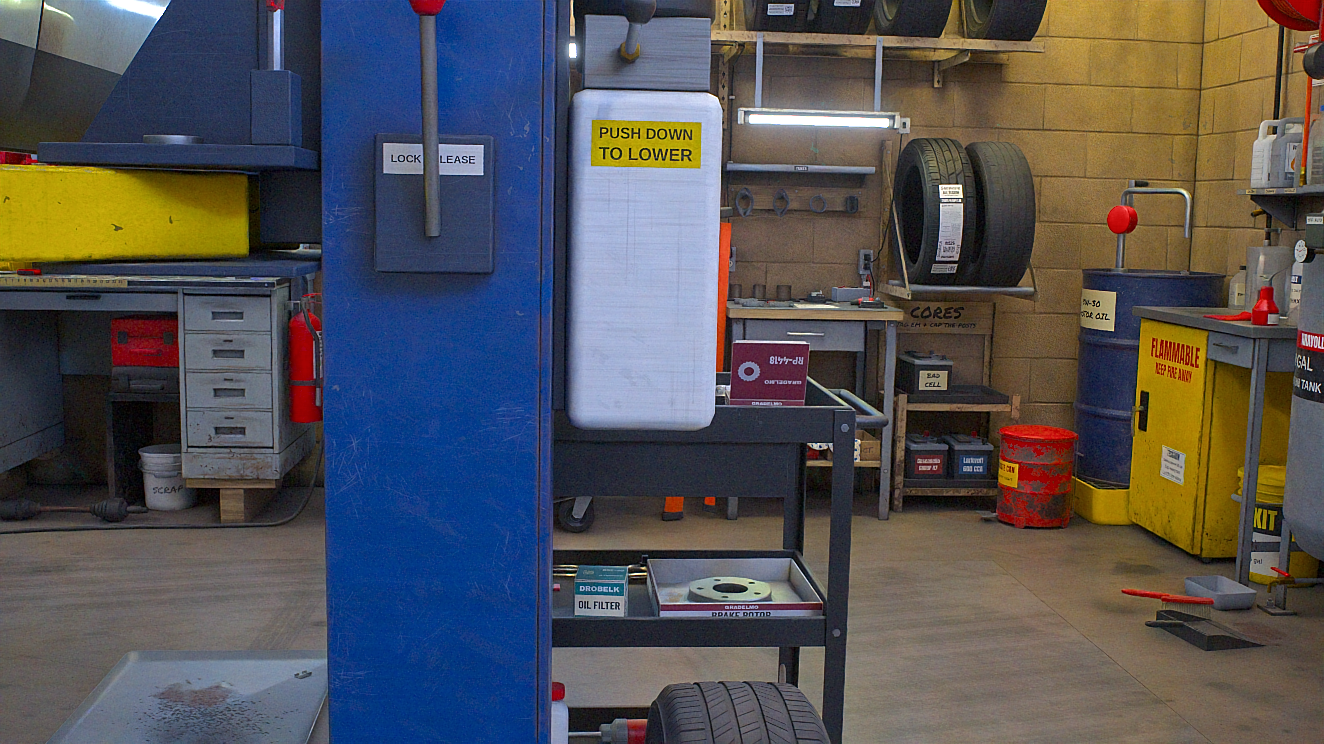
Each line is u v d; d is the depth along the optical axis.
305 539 4.713
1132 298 5.143
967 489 5.371
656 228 1.408
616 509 5.304
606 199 1.400
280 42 1.226
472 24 1.304
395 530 1.364
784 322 5.066
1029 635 3.788
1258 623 3.926
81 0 1.888
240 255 1.312
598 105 1.387
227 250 1.300
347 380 1.341
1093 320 5.300
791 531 2.668
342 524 1.360
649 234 1.408
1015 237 5.000
